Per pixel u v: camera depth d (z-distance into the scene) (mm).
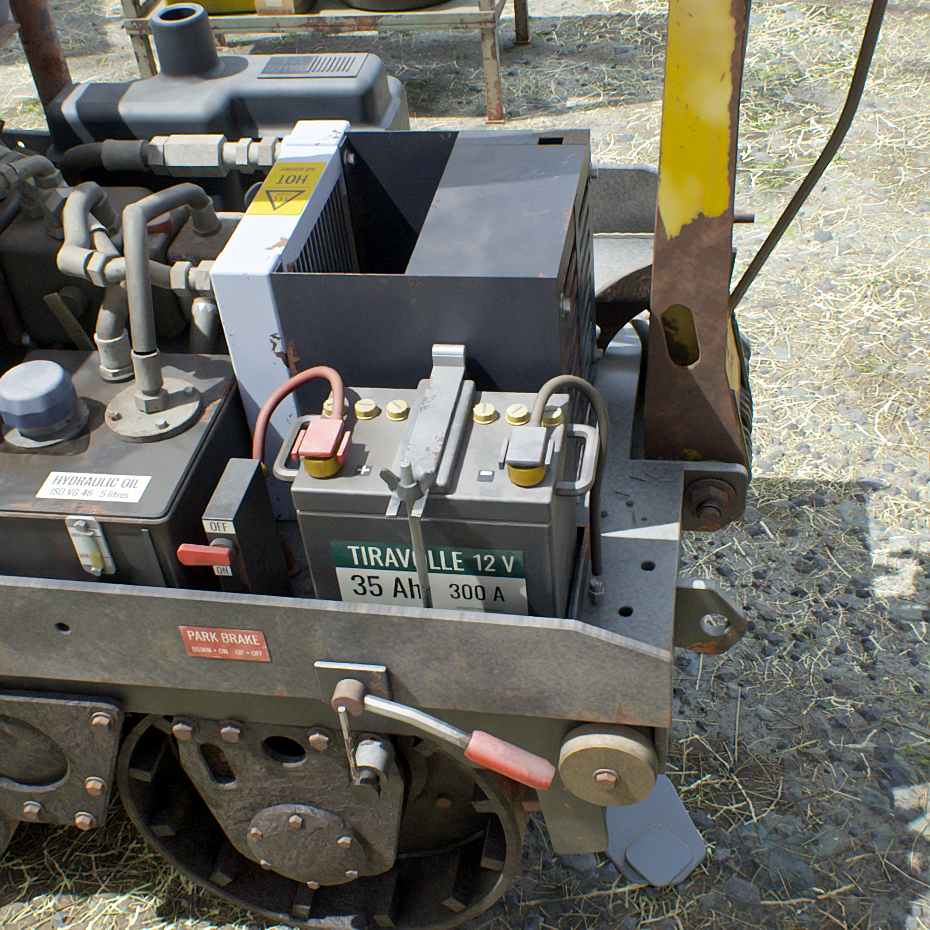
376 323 1036
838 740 1492
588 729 1035
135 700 1128
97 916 1416
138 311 1037
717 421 1210
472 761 1099
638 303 1307
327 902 1382
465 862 1324
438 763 1291
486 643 976
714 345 1156
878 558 1707
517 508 933
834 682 1561
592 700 997
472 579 988
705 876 1381
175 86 1322
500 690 1009
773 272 2260
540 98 2888
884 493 1806
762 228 2375
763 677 1578
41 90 1503
